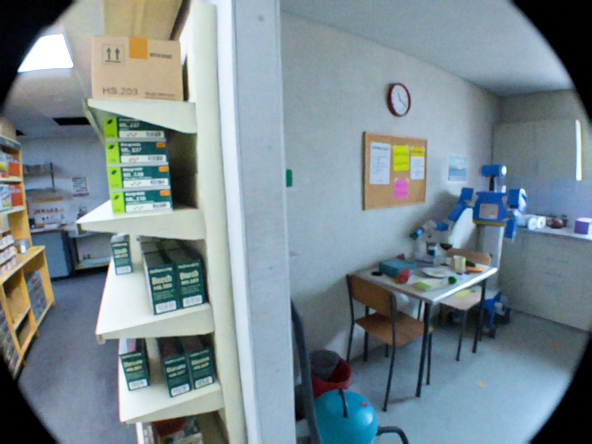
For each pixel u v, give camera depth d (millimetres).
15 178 2668
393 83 2013
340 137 1816
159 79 699
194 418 925
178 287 759
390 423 1533
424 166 2313
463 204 2473
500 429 1358
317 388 1646
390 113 2034
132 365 799
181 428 878
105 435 1420
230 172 651
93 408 1625
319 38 1630
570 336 2104
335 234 1908
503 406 1529
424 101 2233
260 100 620
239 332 795
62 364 2058
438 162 2441
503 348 2130
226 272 776
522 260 2630
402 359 2136
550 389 1555
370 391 1815
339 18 1564
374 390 1821
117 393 1793
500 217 2265
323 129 1737
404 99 2074
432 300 1532
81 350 2287
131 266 1105
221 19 637
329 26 1655
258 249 669
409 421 1533
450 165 2553
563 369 1710
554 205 2715
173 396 788
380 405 1682
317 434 940
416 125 2212
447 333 2452
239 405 858
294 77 1581
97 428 1463
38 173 4199
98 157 4714
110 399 1728
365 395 1781
